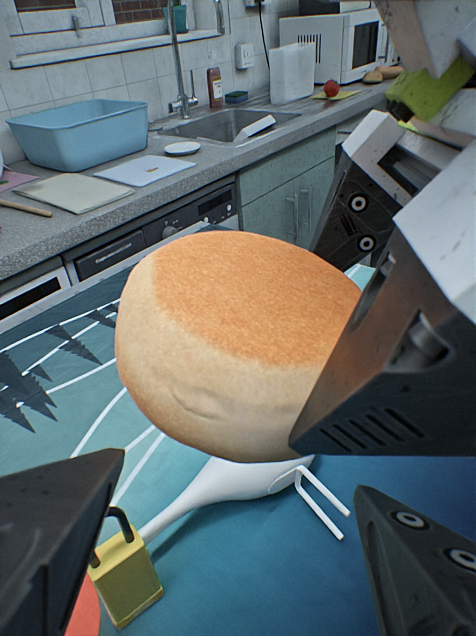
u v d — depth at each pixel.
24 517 0.074
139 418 0.507
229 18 1.894
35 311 0.712
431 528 0.097
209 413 0.122
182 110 1.686
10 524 0.071
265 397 0.120
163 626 0.336
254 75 2.119
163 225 1.169
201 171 1.174
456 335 0.063
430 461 0.433
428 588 0.076
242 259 0.158
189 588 0.356
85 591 0.360
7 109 1.326
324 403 0.103
